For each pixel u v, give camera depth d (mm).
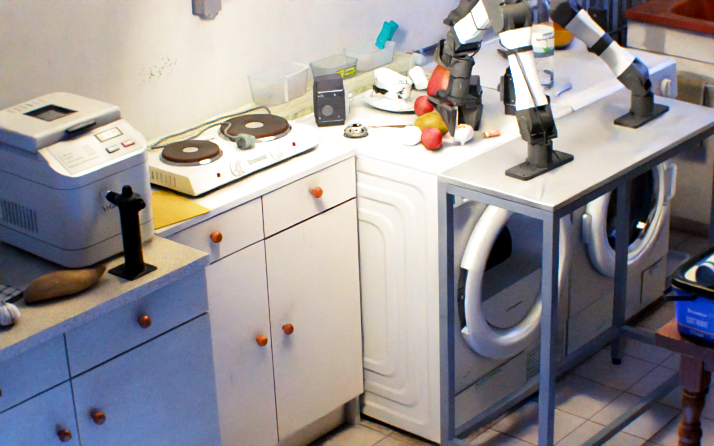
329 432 4188
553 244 3419
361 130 3957
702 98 5048
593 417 4207
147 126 3851
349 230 3954
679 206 5327
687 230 5402
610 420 4186
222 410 3729
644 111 3902
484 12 3630
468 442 4112
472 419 3968
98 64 3670
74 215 3135
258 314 3750
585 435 4116
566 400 4305
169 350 3262
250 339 3748
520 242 4223
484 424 3984
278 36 4153
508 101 4072
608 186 3552
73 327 3002
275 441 3922
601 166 3604
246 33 4052
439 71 4125
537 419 4212
